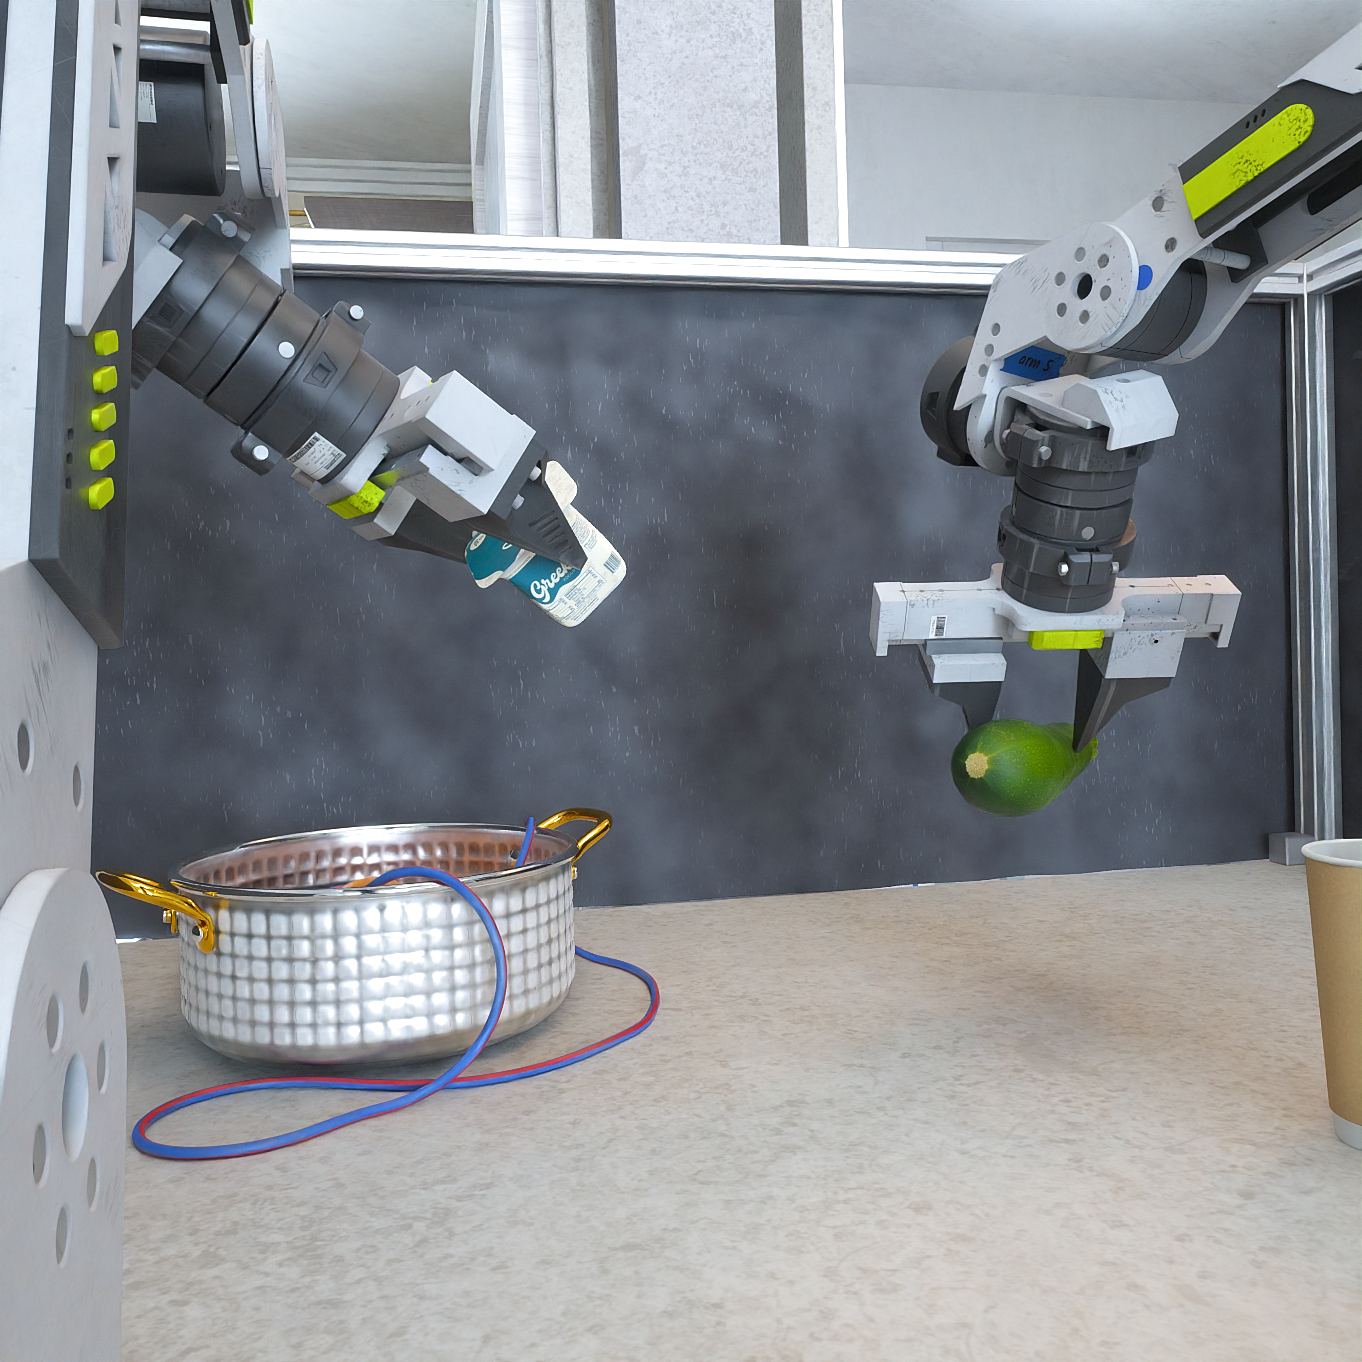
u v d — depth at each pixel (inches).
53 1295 5.17
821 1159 20.42
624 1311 15.91
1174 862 45.09
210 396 18.56
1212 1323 15.24
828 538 42.27
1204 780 45.24
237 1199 19.55
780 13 47.65
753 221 44.48
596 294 40.62
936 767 43.21
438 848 33.22
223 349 18.03
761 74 44.46
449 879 24.46
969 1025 27.26
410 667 39.77
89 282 6.42
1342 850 21.62
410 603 39.75
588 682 40.85
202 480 38.31
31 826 5.75
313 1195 19.62
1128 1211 18.26
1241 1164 19.75
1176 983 30.05
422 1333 15.53
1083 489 22.23
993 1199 18.78
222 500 38.44
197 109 16.55
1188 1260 16.78
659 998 29.54
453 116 131.28
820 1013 28.47
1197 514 45.02
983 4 111.32
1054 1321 15.38
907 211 127.52
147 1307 16.36
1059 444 21.80
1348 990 19.95
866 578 42.61
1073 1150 20.48
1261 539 45.75
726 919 38.54
